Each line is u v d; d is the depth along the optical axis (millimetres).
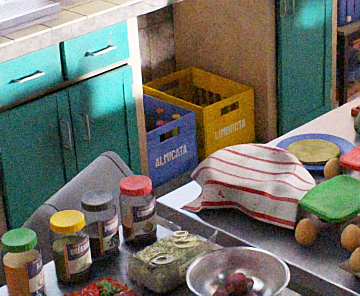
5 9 3187
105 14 3298
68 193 2216
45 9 3182
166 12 4366
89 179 2283
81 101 3350
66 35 3204
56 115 3288
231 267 1768
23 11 3155
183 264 1757
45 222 2139
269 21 3979
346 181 1944
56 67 3229
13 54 3074
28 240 1726
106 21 3310
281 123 4199
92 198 1855
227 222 1947
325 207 1853
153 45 4367
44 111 3237
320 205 1861
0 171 3205
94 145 3452
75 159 3408
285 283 1645
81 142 3394
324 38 4241
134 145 3585
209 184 1955
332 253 1820
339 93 4519
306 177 1966
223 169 1999
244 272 1765
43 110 3233
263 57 4050
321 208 1851
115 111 3477
